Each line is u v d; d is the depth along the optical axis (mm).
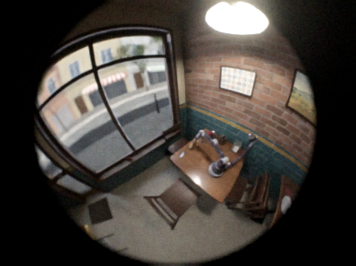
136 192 1063
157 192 1093
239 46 362
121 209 718
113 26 227
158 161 1647
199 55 740
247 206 387
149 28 452
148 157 1373
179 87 1164
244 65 447
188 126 1679
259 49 235
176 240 351
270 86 333
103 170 862
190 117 1497
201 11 277
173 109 1404
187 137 1919
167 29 553
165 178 1322
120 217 576
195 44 671
